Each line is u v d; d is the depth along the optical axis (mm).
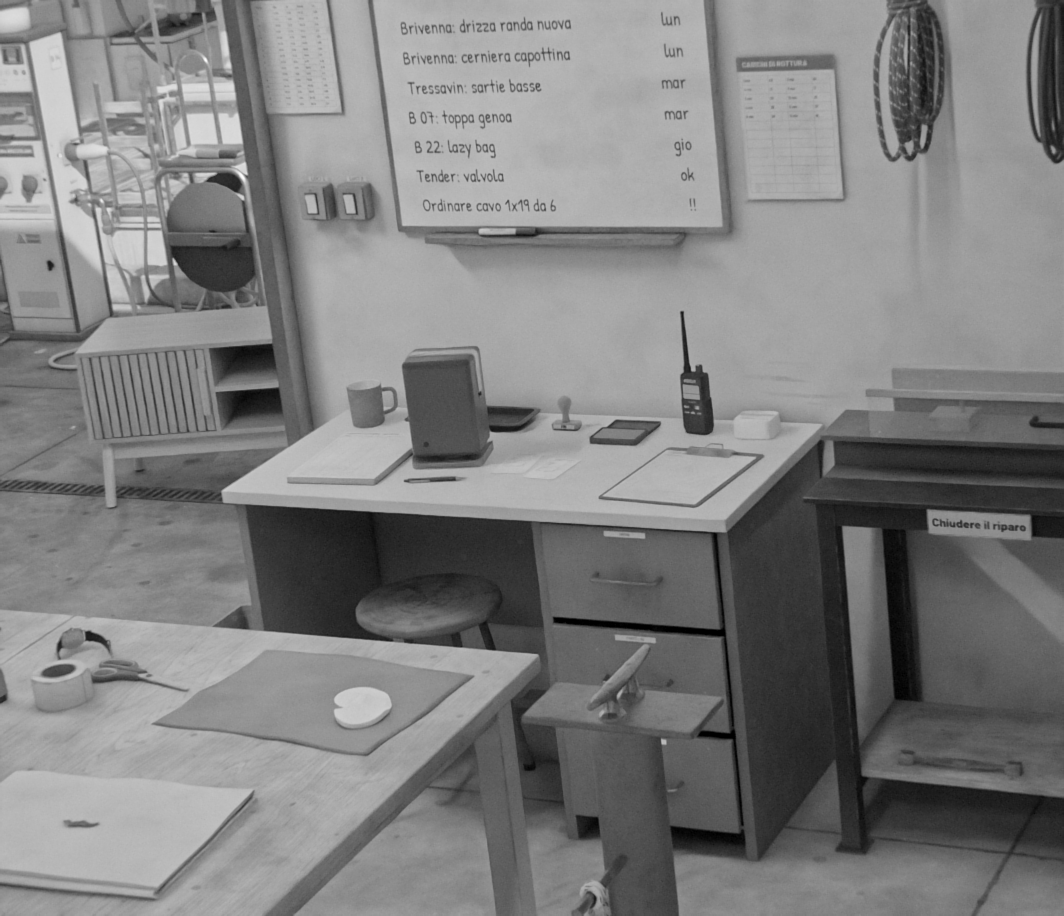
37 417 8819
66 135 9624
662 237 5377
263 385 7603
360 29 5584
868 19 5081
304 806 3613
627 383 5594
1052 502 4786
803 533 5360
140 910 3373
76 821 3598
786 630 5292
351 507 5301
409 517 5911
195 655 4196
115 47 14140
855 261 5265
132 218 11728
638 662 3569
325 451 5564
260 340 7557
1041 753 5150
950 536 5382
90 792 3693
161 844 3513
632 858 3565
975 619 5422
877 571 5484
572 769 5298
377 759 3734
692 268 5431
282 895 3367
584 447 5441
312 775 3707
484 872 5283
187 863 3476
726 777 5140
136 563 7305
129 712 4002
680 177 5348
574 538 5105
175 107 12292
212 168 9215
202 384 7600
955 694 5503
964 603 5421
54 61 9541
